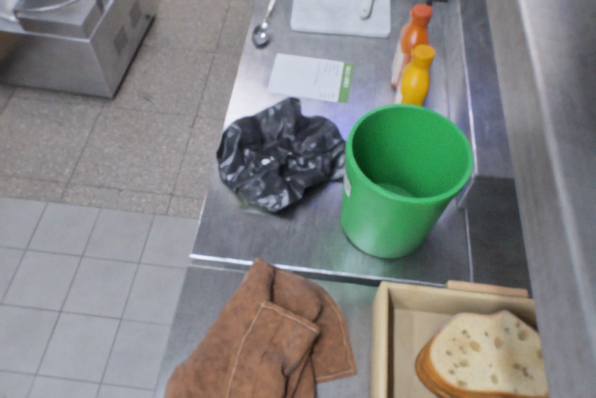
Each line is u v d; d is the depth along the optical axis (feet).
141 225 5.756
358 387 1.999
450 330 1.881
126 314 5.170
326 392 1.985
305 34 3.183
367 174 2.448
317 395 1.978
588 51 0.576
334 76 2.975
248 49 3.090
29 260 5.477
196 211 5.879
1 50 6.299
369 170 2.426
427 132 2.166
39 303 5.211
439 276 2.276
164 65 7.228
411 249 2.268
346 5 3.295
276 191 2.393
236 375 1.923
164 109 6.756
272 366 1.904
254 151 2.540
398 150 2.320
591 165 0.483
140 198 5.959
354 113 2.818
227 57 7.356
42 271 5.410
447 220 2.442
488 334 1.874
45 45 6.097
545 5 0.622
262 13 3.288
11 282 5.331
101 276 5.395
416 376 2.002
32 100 6.783
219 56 7.363
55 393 4.728
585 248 0.433
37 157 6.255
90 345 4.985
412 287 1.978
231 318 2.108
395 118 2.150
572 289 0.426
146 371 4.860
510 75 0.626
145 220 5.794
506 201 2.385
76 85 6.629
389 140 2.267
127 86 6.976
